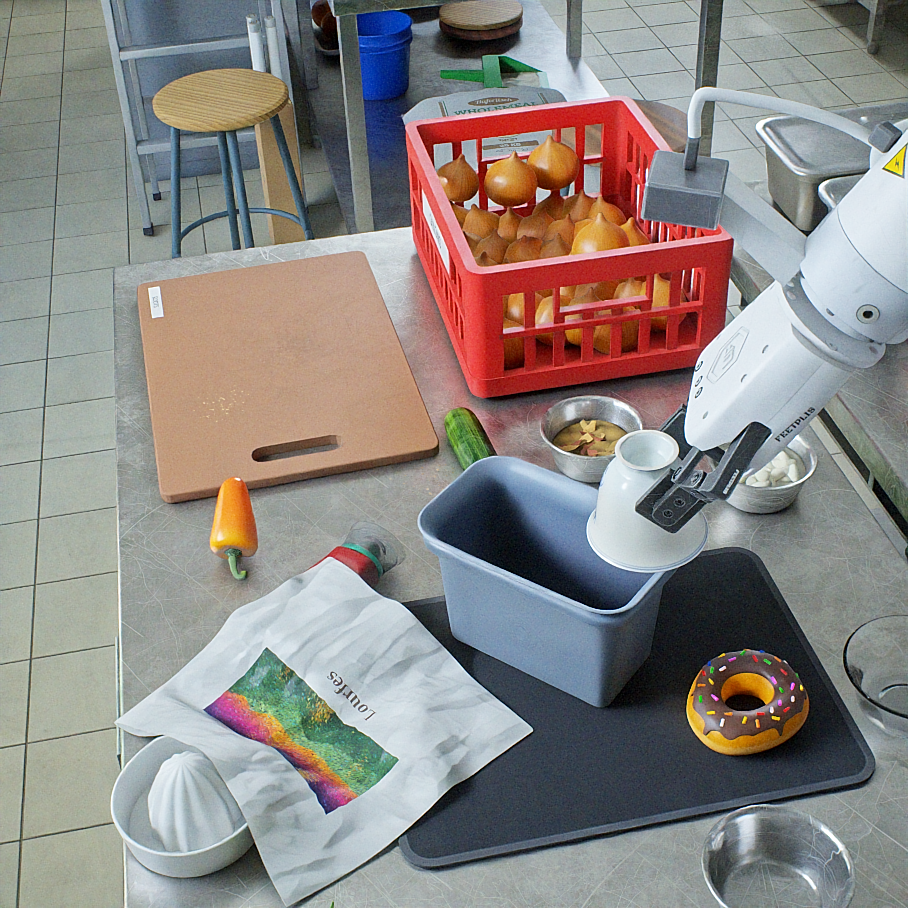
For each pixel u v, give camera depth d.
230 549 1.335
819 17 4.762
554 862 1.065
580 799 1.106
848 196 0.740
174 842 1.077
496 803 1.106
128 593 1.327
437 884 1.054
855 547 1.337
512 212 1.763
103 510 2.786
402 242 1.854
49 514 2.783
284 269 1.784
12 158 4.122
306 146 4.105
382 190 3.443
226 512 1.342
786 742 1.144
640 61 4.517
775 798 1.099
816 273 0.744
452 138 1.769
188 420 1.527
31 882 2.087
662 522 0.854
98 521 2.759
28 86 4.558
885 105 1.898
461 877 1.058
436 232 1.624
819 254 0.743
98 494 2.828
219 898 1.052
